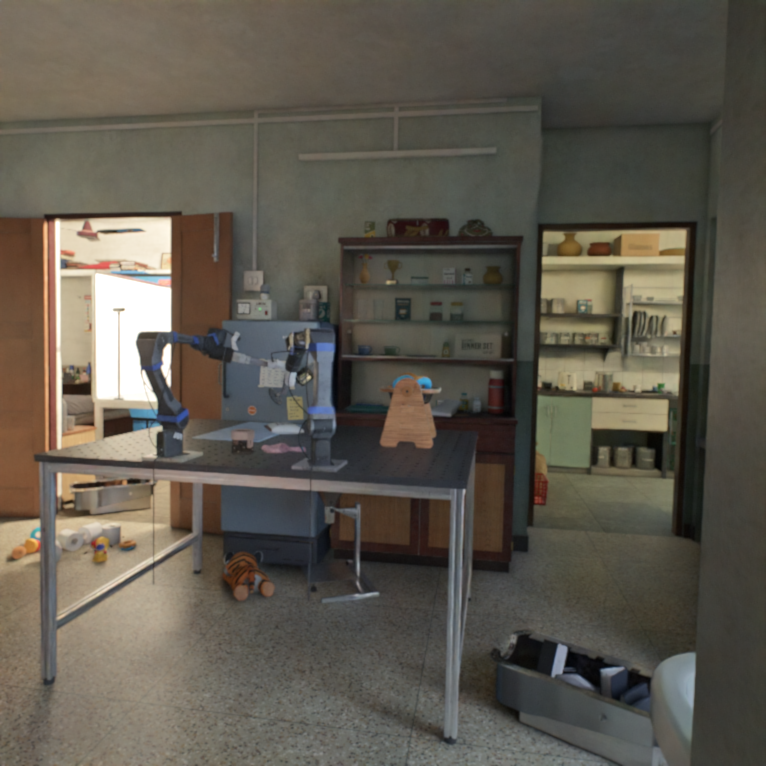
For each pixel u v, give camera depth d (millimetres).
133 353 5503
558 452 5954
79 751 1755
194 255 3770
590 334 6287
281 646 2397
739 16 303
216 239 3691
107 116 3909
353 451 2234
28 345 4013
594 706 1784
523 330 3542
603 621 2682
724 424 306
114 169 3928
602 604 2864
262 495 3220
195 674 2180
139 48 3002
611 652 2404
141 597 2833
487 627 2600
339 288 3715
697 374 3878
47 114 3896
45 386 4024
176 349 3841
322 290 3702
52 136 3991
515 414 3573
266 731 1865
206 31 2827
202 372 3784
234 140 3782
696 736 332
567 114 3718
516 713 1985
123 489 4277
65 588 2919
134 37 2896
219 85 3409
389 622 2628
